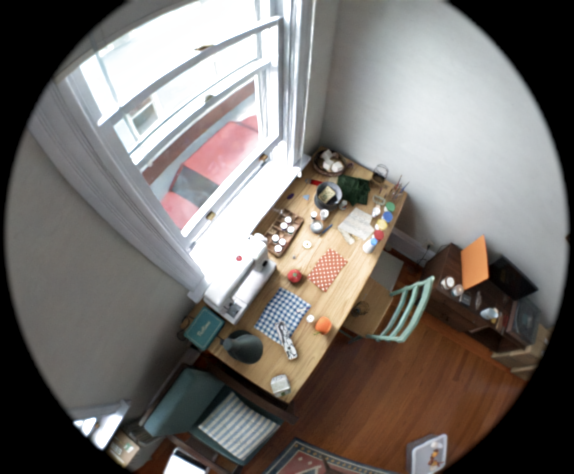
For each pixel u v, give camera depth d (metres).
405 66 0.966
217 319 1.225
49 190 0.347
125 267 0.715
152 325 1.038
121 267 0.696
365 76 1.161
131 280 0.771
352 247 1.468
